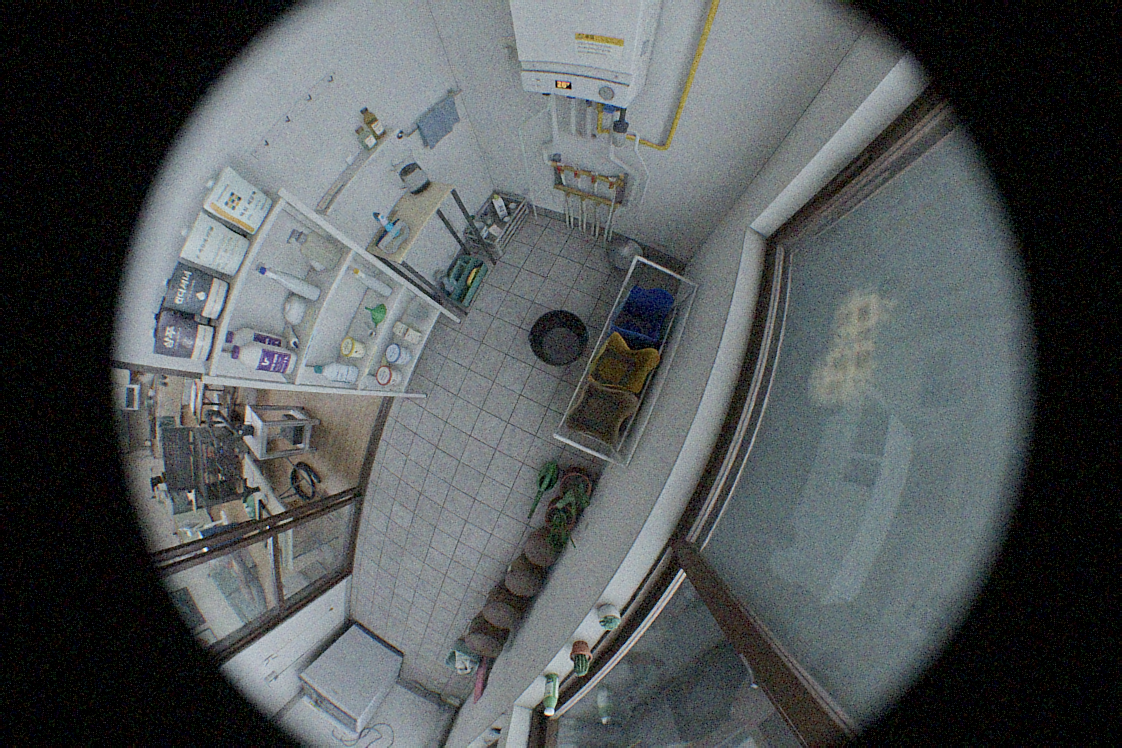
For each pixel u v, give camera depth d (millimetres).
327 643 938
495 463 1568
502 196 1680
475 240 1718
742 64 353
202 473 666
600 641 557
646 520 620
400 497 1531
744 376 645
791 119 437
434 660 1319
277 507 908
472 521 1520
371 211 826
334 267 652
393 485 1541
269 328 570
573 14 280
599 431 1593
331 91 312
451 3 286
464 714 909
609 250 1664
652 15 276
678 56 425
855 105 169
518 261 1722
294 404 1605
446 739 729
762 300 672
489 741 416
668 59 450
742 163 733
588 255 1726
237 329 427
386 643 1320
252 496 903
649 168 1007
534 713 479
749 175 767
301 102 250
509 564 1483
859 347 286
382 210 880
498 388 1623
